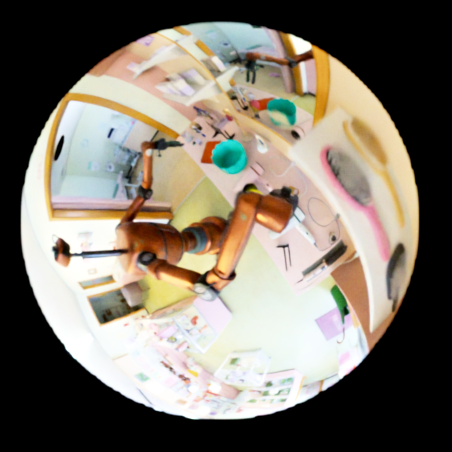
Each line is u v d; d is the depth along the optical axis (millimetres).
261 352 1359
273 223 246
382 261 61
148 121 659
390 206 53
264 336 1380
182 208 2077
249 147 674
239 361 1390
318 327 965
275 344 1264
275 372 1068
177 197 2136
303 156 138
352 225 105
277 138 485
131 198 2626
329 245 477
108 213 1147
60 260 191
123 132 1902
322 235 499
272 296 1384
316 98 107
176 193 2149
